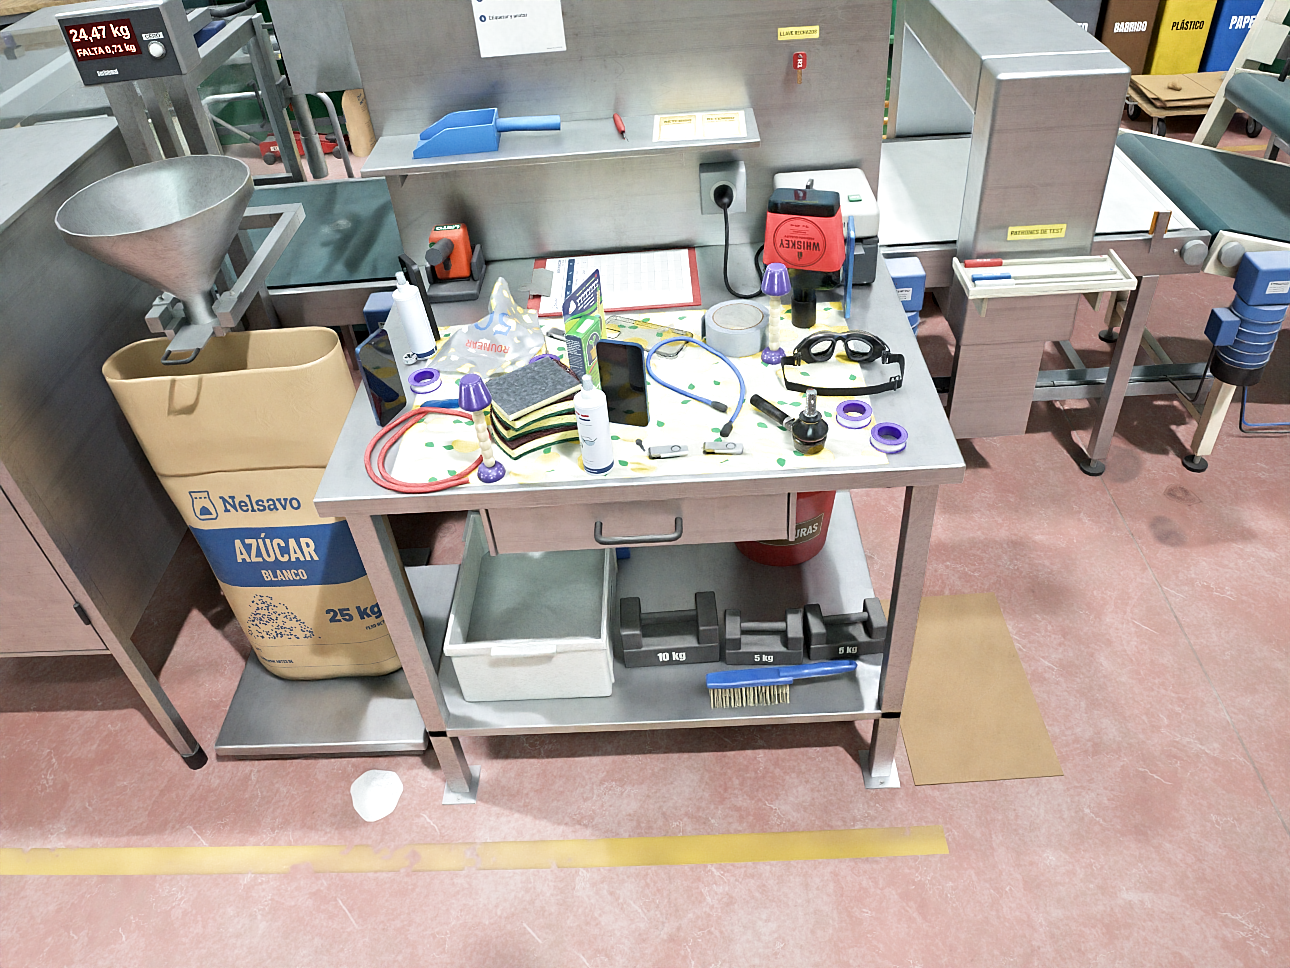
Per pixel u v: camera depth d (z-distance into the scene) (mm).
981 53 1863
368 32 1630
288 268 2302
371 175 1634
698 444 1410
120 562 1812
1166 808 1805
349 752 2021
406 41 1640
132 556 1853
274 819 1940
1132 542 2348
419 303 1590
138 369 1730
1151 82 4249
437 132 1700
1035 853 1761
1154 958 1596
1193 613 2162
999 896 1705
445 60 1661
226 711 2163
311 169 2397
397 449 1459
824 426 1350
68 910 1812
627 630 1828
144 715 2170
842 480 1349
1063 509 2457
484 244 1892
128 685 2242
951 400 2340
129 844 1916
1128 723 1957
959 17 2061
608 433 1337
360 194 2616
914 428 1402
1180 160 2468
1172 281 3278
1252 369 2179
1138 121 4398
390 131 1744
